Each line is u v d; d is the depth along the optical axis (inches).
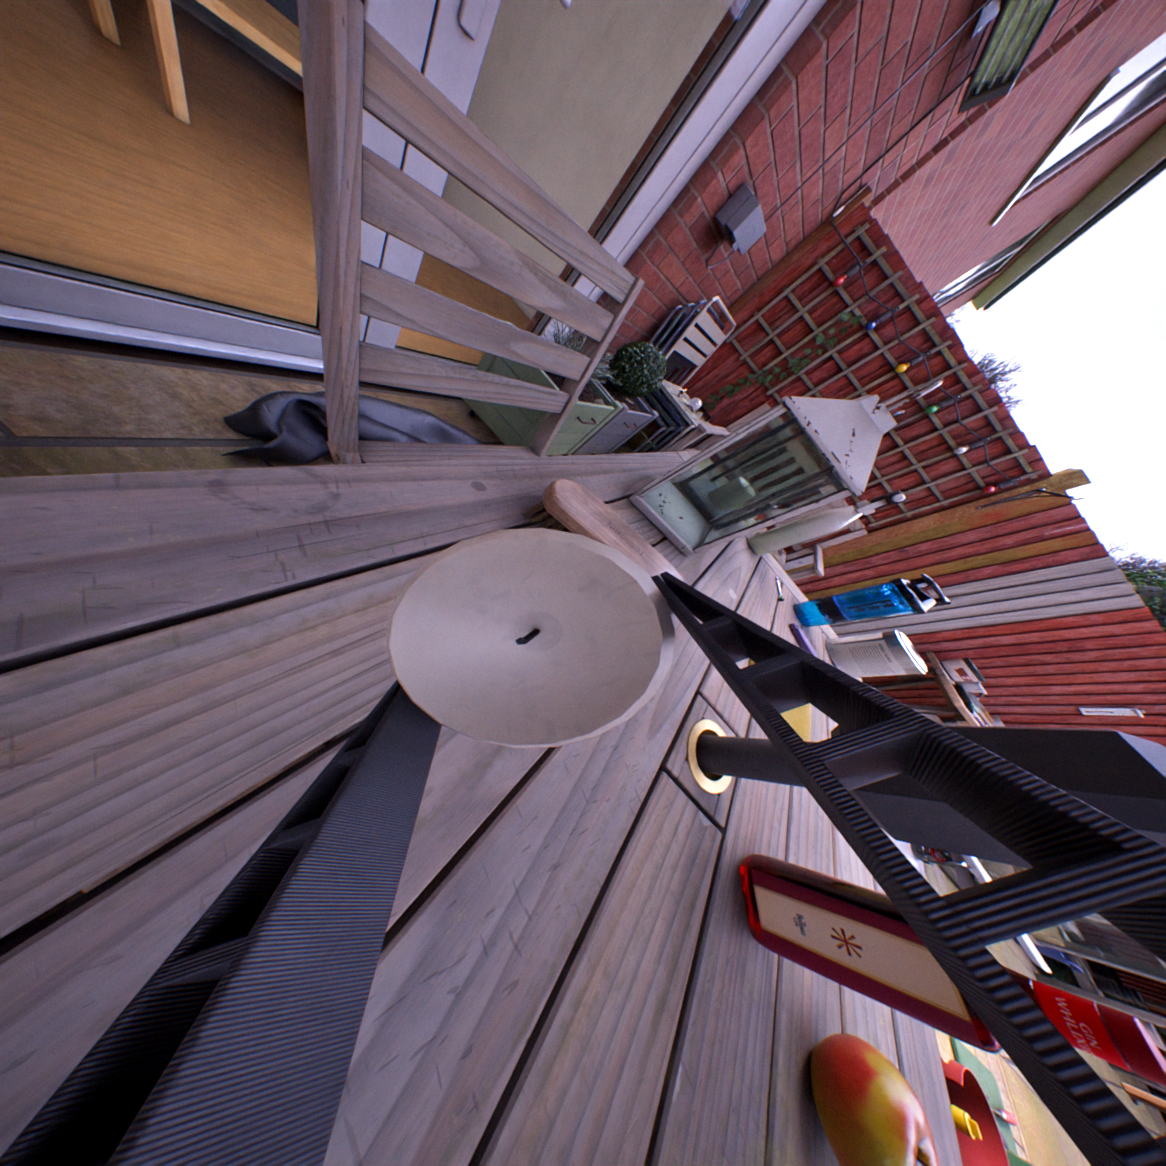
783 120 36.11
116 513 5.22
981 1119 31.52
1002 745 6.66
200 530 5.76
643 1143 5.52
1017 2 32.91
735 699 14.31
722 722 12.88
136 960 3.64
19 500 4.67
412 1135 4.19
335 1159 3.80
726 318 69.01
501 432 51.37
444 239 13.28
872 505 22.23
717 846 9.66
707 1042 6.89
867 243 55.10
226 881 4.23
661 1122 5.84
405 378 17.29
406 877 5.28
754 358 70.73
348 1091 4.06
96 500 5.15
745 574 23.46
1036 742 6.43
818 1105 7.40
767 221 49.69
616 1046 5.92
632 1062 5.96
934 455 64.75
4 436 21.87
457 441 44.59
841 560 83.21
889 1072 7.47
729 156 37.42
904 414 63.78
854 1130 6.82
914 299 55.47
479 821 6.27
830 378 66.71
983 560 69.28
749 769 9.82
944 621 78.50
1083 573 63.12
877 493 72.44
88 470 23.52
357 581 6.99
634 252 46.24
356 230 11.43
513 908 5.95
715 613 2.13
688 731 11.35
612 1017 6.09
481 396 21.45
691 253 48.57
